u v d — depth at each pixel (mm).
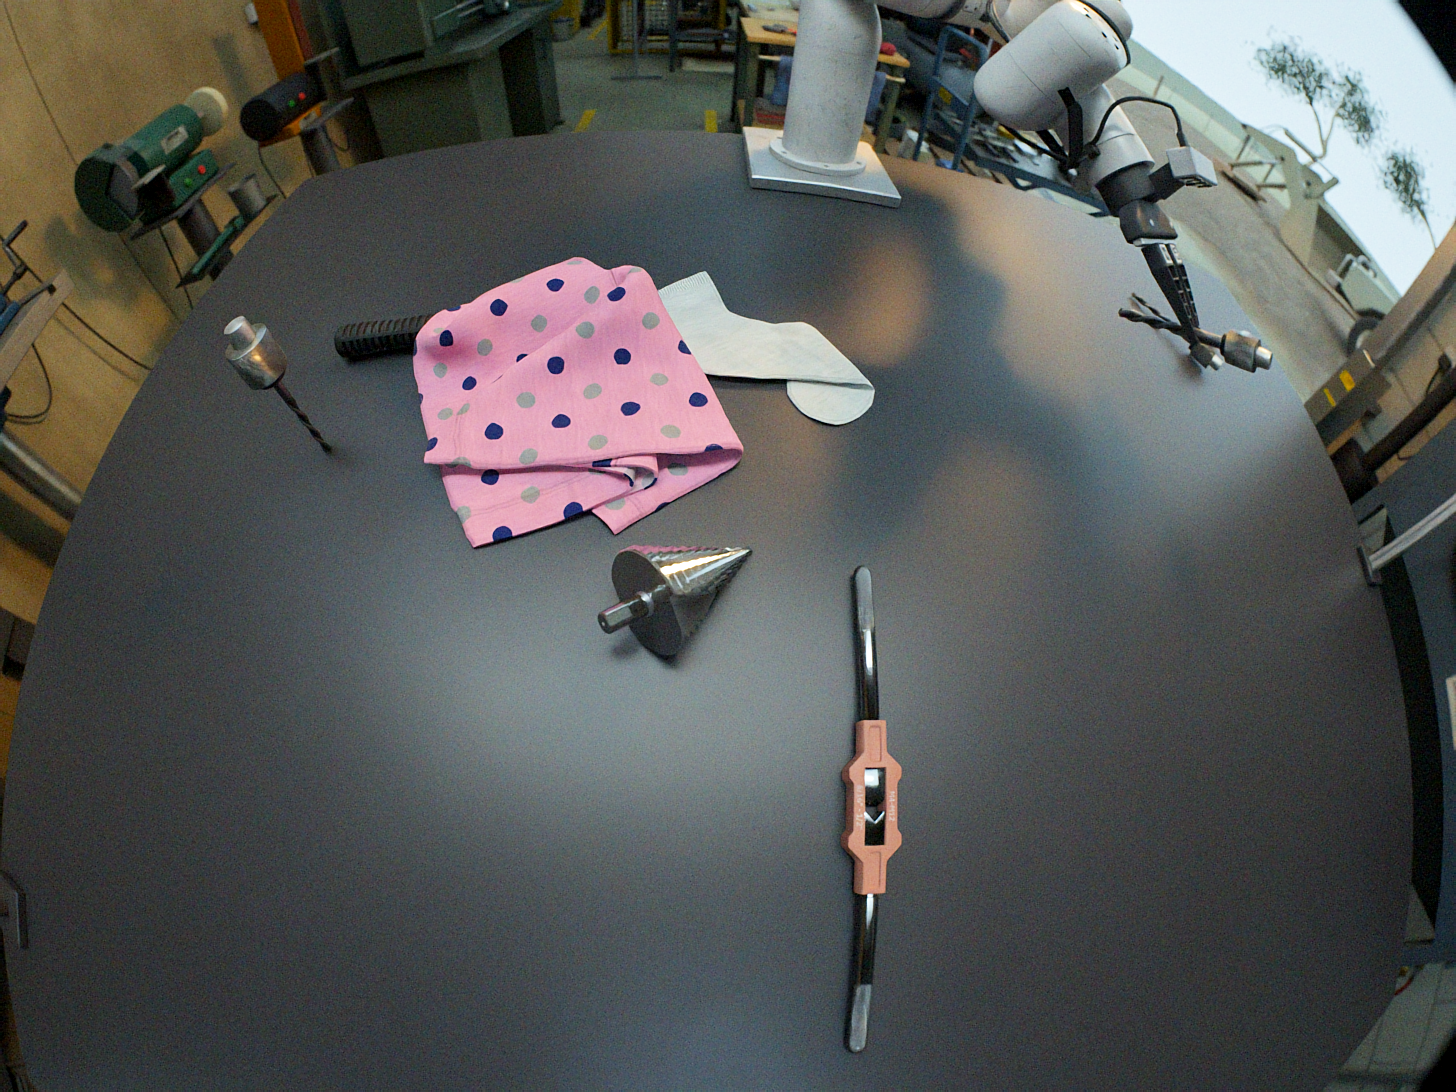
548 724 276
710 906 235
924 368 393
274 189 1305
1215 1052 140
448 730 272
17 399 570
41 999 128
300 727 268
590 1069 194
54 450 713
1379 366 475
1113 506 340
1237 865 210
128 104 565
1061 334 429
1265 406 425
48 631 281
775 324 401
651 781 263
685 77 3026
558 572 313
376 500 335
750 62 1193
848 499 337
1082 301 463
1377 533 593
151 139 563
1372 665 261
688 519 329
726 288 429
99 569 310
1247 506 348
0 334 326
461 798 257
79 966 161
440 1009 205
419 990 208
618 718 278
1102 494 345
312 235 510
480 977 215
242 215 935
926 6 284
